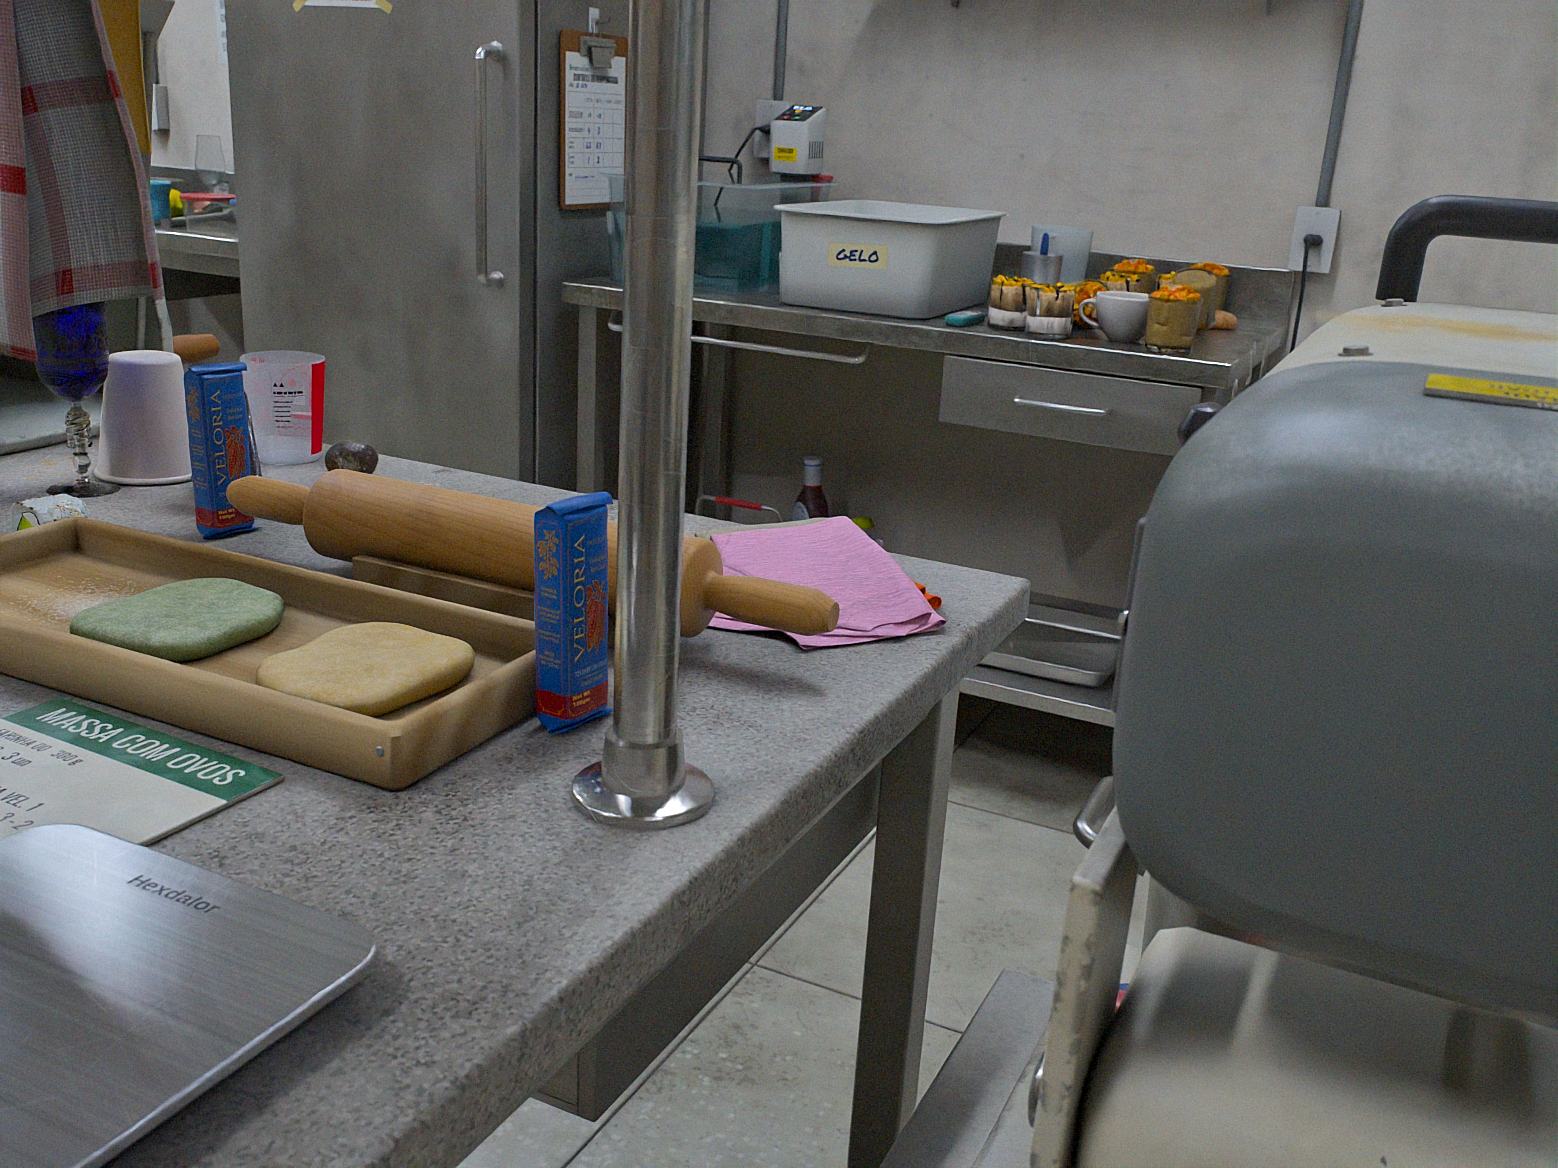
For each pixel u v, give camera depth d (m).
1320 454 0.359
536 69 2.591
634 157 0.544
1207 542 0.367
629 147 0.546
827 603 0.761
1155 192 2.822
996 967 2.141
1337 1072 0.429
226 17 2.792
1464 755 0.348
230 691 0.653
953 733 0.967
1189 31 2.720
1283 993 0.467
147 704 0.679
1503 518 0.337
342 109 2.728
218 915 0.495
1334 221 2.654
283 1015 0.444
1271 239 2.752
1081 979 0.417
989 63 2.898
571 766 0.662
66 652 0.694
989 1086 0.932
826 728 0.720
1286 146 2.698
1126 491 3.001
